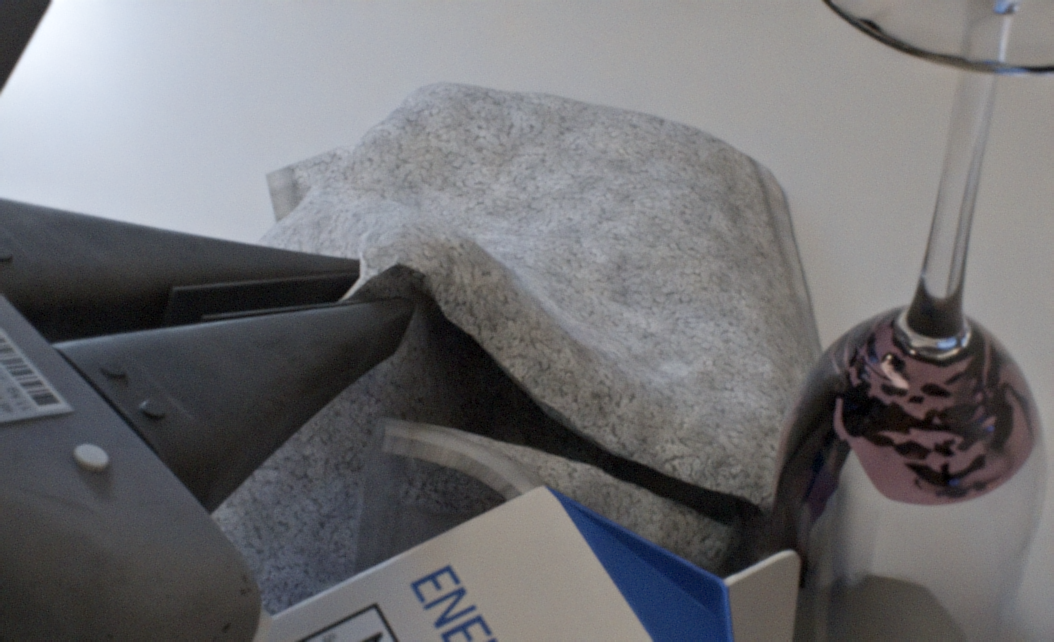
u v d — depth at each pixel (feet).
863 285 1.826
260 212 1.926
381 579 1.331
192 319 1.305
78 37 2.103
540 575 1.326
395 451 1.378
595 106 1.893
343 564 1.509
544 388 1.460
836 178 1.915
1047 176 1.902
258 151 1.980
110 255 1.265
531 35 2.069
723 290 1.687
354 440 1.471
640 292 1.674
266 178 1.897
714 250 1.724
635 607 1.308
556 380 1.461
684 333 1.638
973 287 1.818
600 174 1.801
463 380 1.596
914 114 1.965
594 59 2.041
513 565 1.332
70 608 0.977
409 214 1.496
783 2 2.081
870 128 1.956
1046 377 1.748
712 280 1.693
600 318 1.631
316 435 1.468
